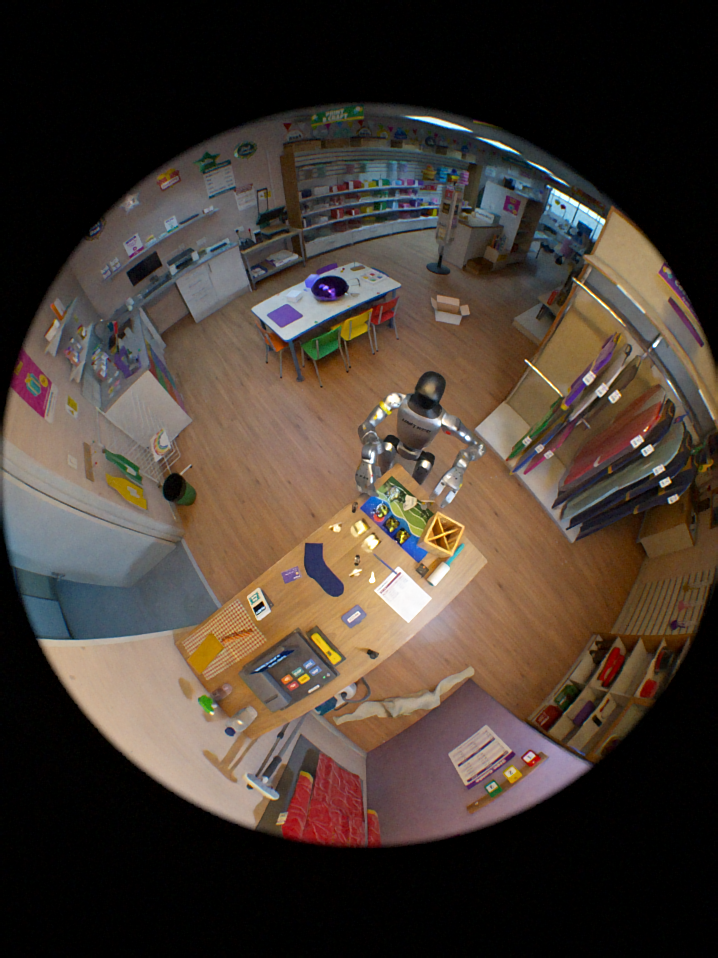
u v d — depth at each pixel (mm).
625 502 1316
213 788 341
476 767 699
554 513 2064
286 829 257
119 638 632
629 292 636
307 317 2106
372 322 2431
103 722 225
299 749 980
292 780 675
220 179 1559
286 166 1833
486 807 365
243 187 1911
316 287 2036
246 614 1053
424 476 1575
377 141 1815
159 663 758
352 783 825
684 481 716
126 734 274
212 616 1037
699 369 511
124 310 2044
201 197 1655
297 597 1093
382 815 578
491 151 2467
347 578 1127
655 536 1647
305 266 3455
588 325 1218
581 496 1687
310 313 2127
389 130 1724
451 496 1069
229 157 1271
